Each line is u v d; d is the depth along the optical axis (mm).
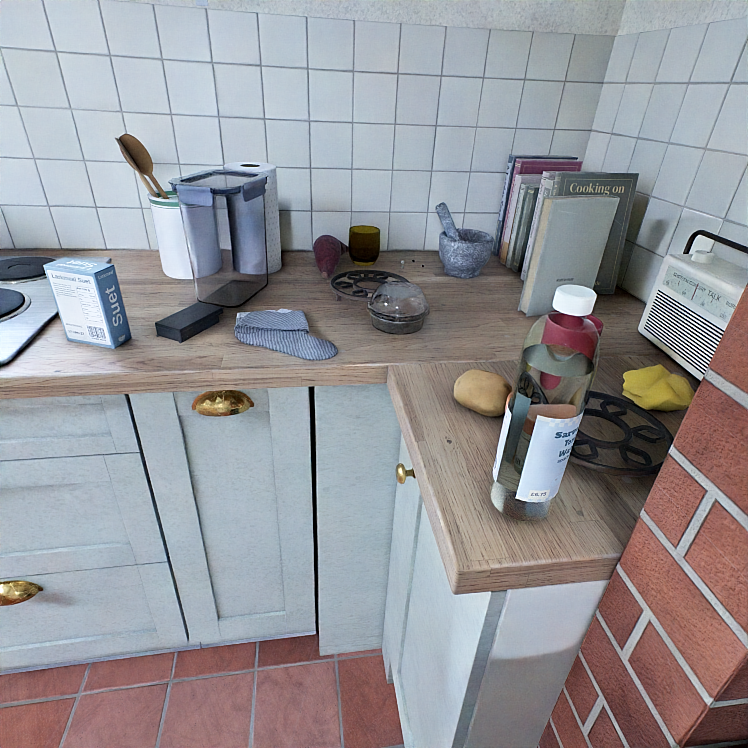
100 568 996
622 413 664
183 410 831
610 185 1014
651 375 708
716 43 882
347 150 1188
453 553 476
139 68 1049
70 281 747
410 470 806
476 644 539
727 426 354
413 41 1094
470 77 1148
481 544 487
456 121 1190
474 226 1331
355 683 1225
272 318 893
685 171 955
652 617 439
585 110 1221
